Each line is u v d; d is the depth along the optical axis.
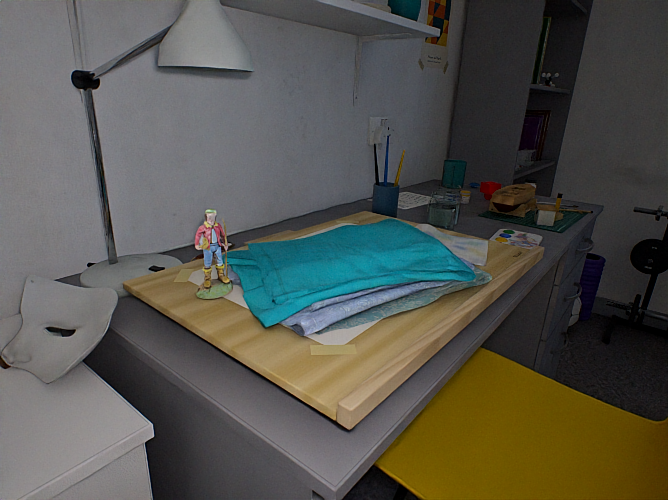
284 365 0.438
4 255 0.655
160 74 0.775
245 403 0.440
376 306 0.559
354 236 0.754
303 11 0.861
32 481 0.390
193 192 0.889
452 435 0.798
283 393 0.457
